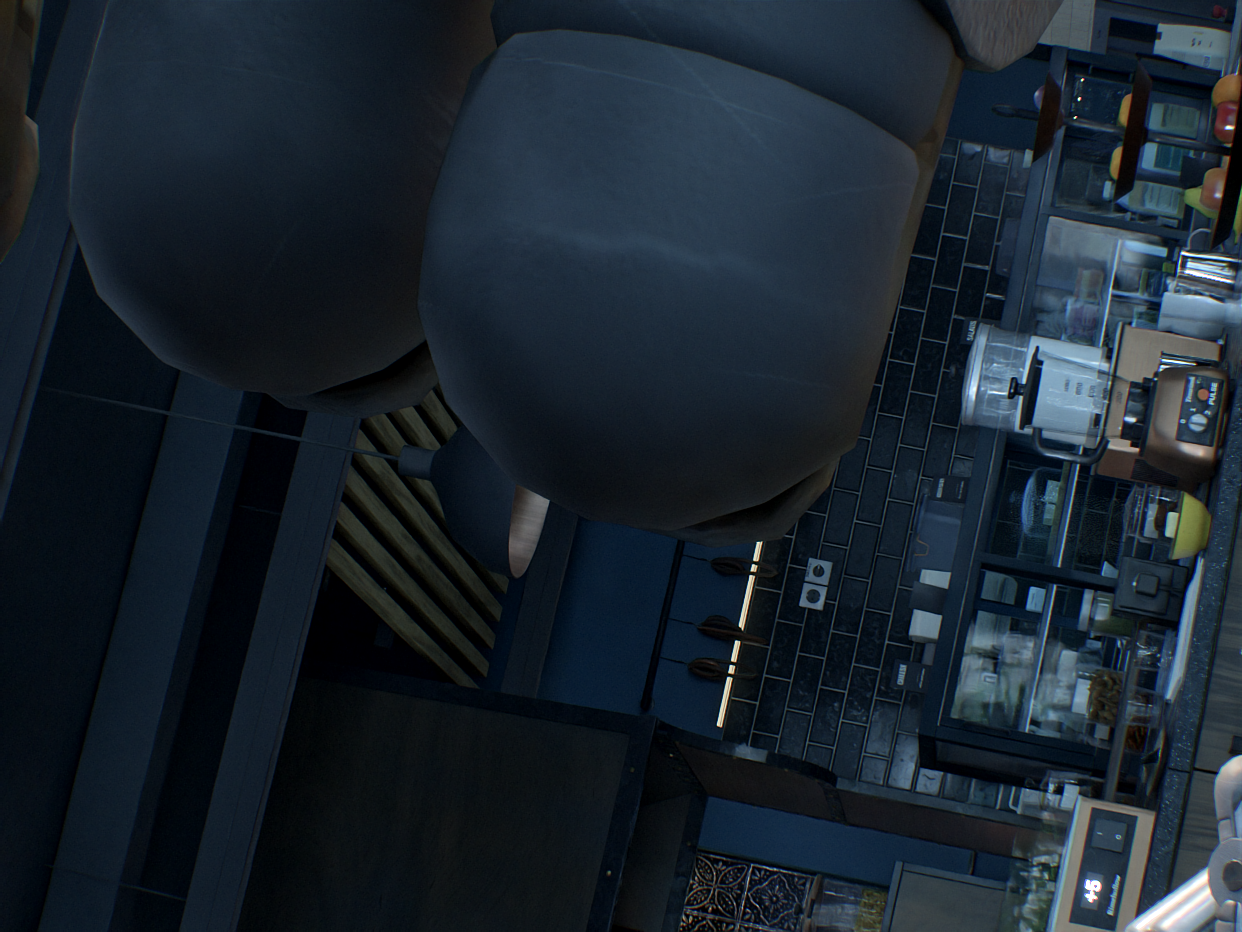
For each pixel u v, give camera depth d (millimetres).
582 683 9657
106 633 5891
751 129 77
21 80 102
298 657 5811
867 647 9560
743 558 9597
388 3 91
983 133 10066
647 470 79
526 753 6863
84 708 5836
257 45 90
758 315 77
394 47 91
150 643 5893
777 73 78
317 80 90
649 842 7947
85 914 5765
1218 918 660
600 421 78
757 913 9484
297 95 90
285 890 7011
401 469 4979
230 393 6009
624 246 77
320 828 7024
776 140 77
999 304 9801
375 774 7008
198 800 6787
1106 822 4241
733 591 9672
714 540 87
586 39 79
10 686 5381
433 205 83
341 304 92
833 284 78
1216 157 7401
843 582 9627
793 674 9572
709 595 9679
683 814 7955
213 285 91
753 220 77
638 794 6711
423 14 92
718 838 9469
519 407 79
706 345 77
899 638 9554
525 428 80
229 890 5651
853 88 78
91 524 5674
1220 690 4258
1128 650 6989
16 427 4043
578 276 77
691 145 77
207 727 6752
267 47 90
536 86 79
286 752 7125
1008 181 9909
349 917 6920
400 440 6565
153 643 5892
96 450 5622
